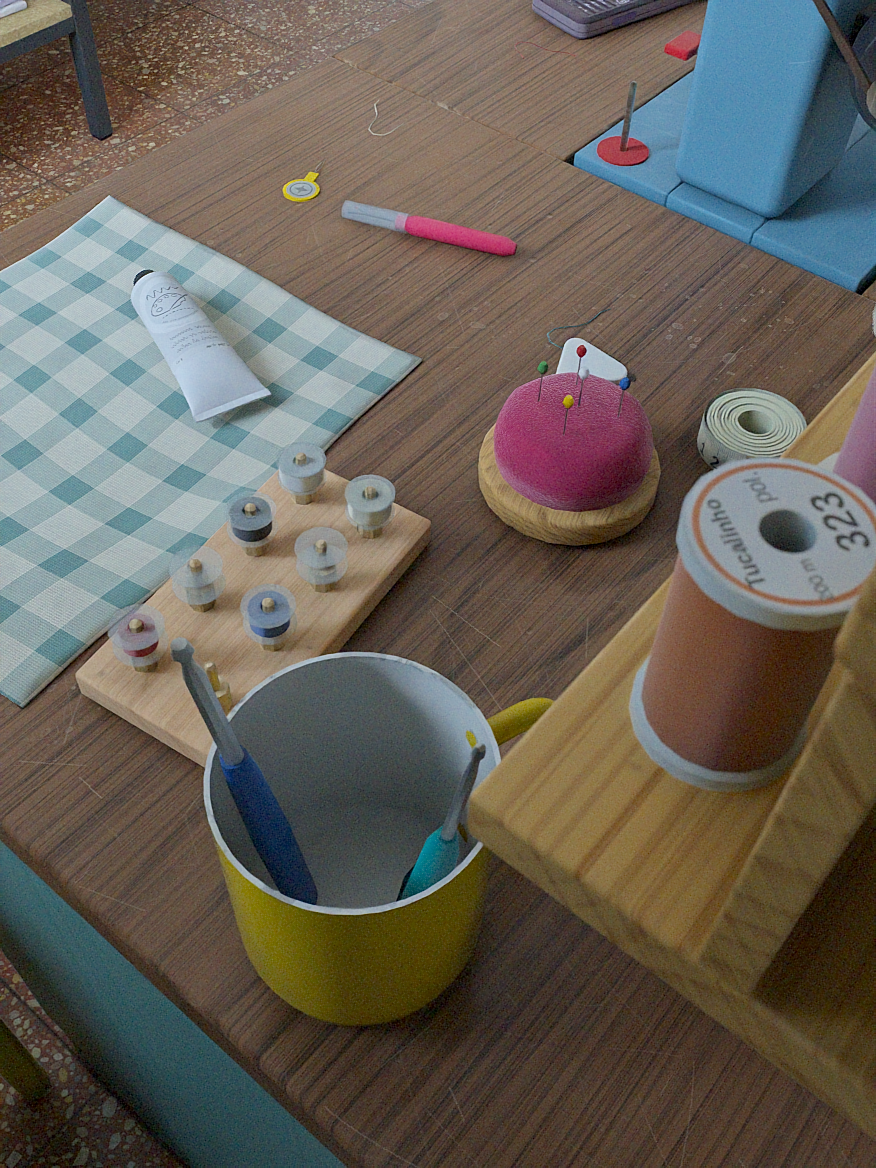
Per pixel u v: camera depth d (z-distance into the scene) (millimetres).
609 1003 378
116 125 2125
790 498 151
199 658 442
